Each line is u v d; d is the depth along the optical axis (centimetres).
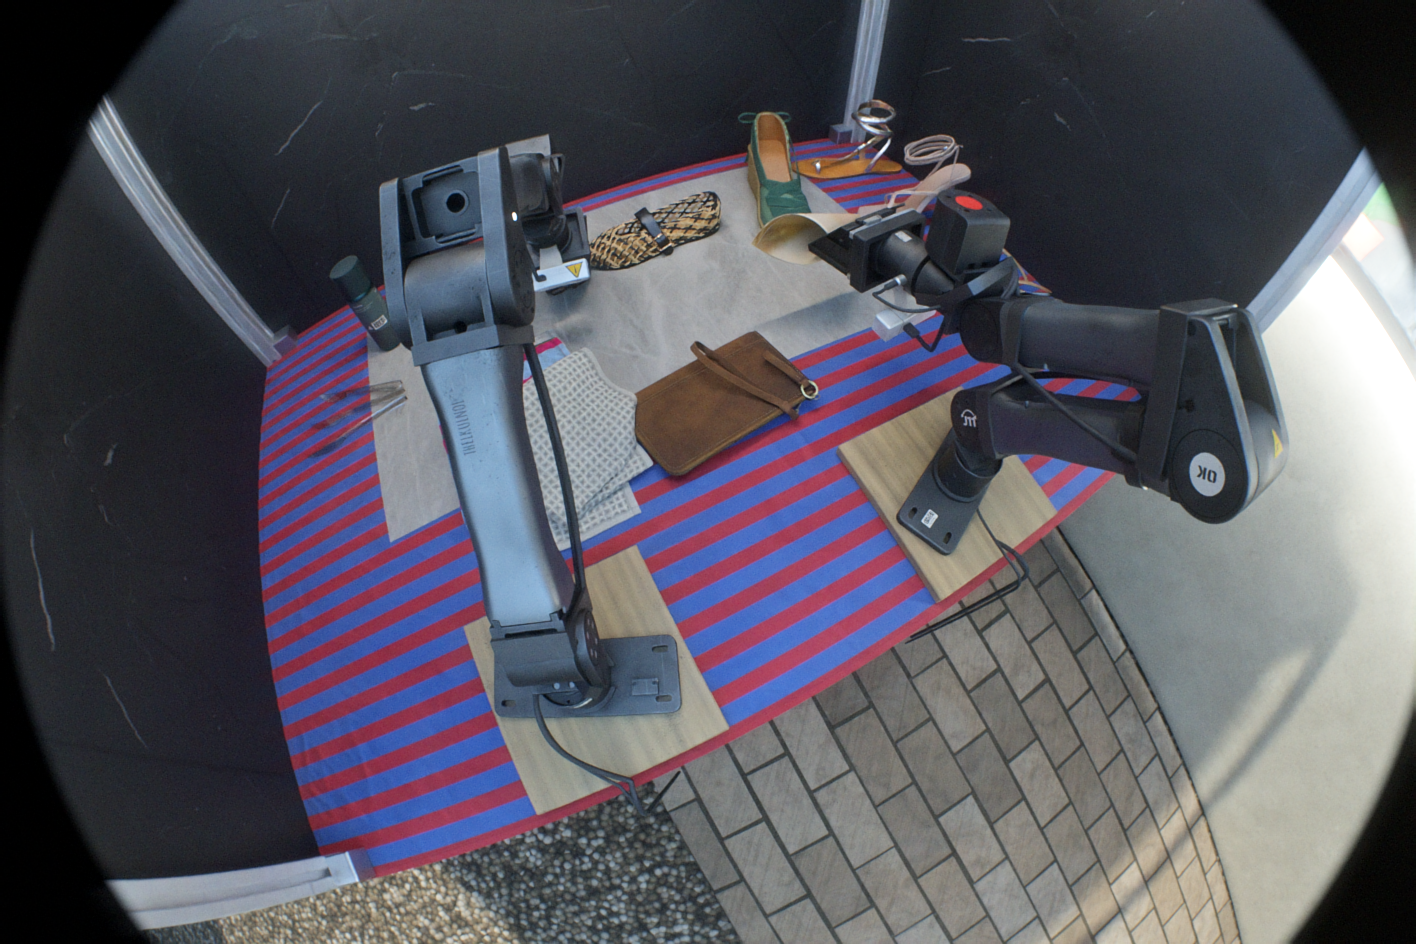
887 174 88.2
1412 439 26.9
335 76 41.4
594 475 55.2
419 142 58.2
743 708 46.5
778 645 49.3
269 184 47.4
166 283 39.7
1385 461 34.0
